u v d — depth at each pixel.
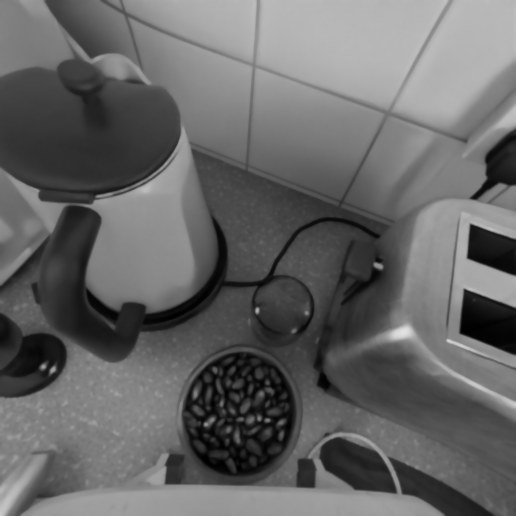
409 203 0.420
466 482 0.337
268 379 0.324
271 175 0.476
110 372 0.345
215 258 0.369
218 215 0.448
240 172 0.487
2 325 0.253
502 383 0.192
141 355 0.356
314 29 0.292
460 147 0.332
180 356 0.359
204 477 0.312
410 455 0.340
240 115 0.406
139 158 0.200
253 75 0.353
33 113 0.203
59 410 0.325
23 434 0.316
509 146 0.271
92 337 0.213
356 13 0.272
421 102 0.309
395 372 0.224
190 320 0.378
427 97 0.304
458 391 0.199
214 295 0.383
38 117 0.202
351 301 0.297
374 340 0.230
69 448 0.313
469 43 0.264
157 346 0.362
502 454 0.259
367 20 0.273
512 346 0.260
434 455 0.343
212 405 0.314
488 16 0.253
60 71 0.195
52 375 0.328
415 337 0.201
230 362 0.326
